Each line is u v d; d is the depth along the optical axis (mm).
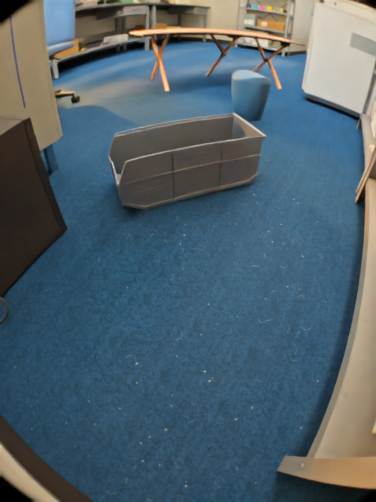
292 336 536
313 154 1062
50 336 507
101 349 502
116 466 346
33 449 334
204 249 685
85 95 1593
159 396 449
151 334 533
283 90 1773
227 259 667
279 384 467
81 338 514
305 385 463
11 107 583
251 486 329
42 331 512
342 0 1189
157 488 324
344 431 298
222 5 3523
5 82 512
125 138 759
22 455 279
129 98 1469
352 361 377
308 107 1537
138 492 315
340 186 915
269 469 351
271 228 744
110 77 1948
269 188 867
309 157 1039
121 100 1448
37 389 424
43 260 640
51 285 593
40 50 550
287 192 859
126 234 710
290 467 309
